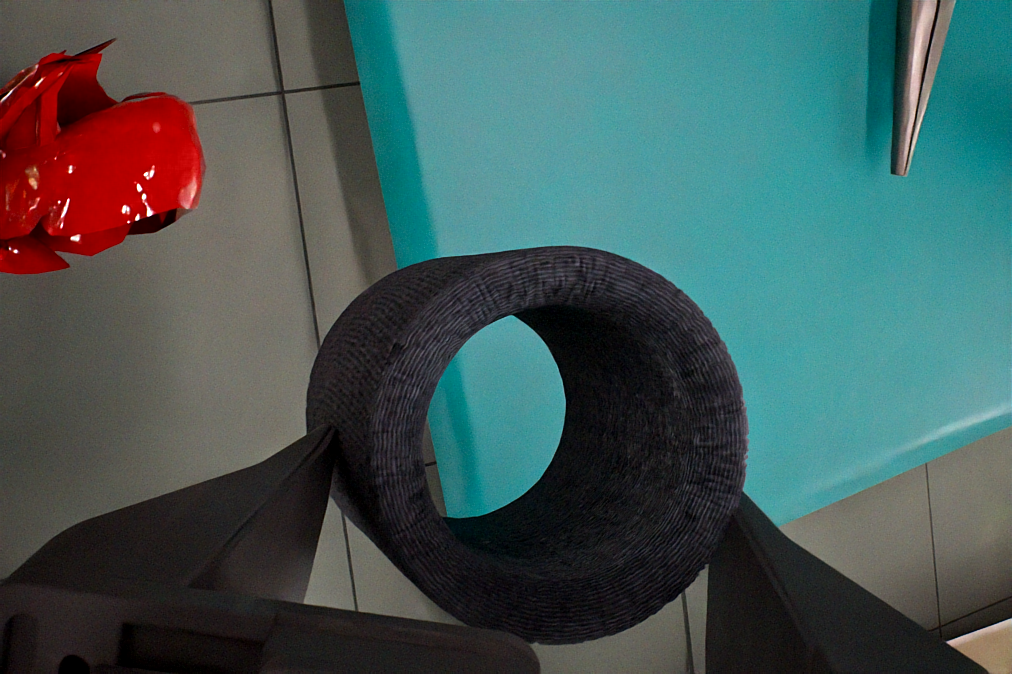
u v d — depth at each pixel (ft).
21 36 1.072
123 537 0.578
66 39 1.089
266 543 0.648
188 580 0.544
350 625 0.529
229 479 0.671
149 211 0.979
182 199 1.007
